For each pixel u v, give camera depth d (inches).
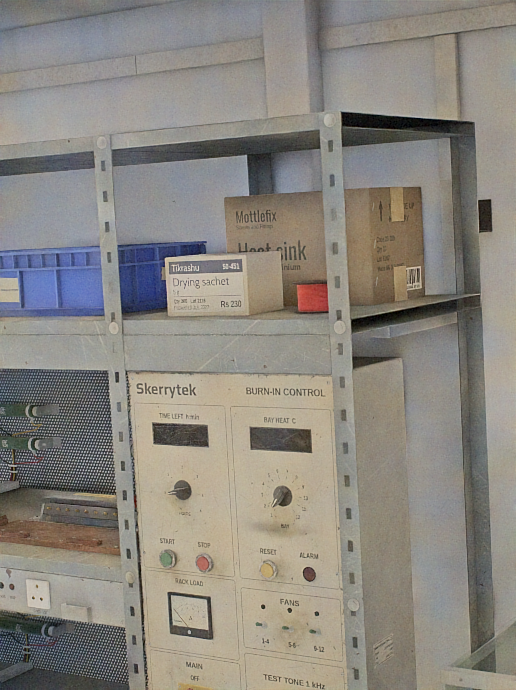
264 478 83.59
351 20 101.92
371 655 84.65
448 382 100.94
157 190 113.42
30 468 120.24
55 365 91.52
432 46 98.62
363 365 84.37
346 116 81.91
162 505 88.15
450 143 94.06
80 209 118.12
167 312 93.38
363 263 89.38
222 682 87.12
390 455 86.76
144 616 90.02
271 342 81.96
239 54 106.84
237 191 109.13
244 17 106.95
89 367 89.92
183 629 87.96
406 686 88.93
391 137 91.40
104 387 118.91
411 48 99.53
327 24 103.05
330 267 79.13
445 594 103.06
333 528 81.30
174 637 88.84
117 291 87.88
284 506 82.78
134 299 95.71
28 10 110.37
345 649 81.80
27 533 98.93
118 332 88.21
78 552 95.58
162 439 87.53
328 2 102.79
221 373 84.47
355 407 82.67
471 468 97.37
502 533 99.94
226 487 85.22
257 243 93.89
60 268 94.39
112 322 88.34
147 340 87.05
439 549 102.90
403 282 92.77
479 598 98.18
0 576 96.75
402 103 100.42
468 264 95.72
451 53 97.18
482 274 98.50
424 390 102.08
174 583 88.34
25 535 98.74
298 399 81.61
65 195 118.86
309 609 82.88
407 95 100.12
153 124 112.88
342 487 80.36
